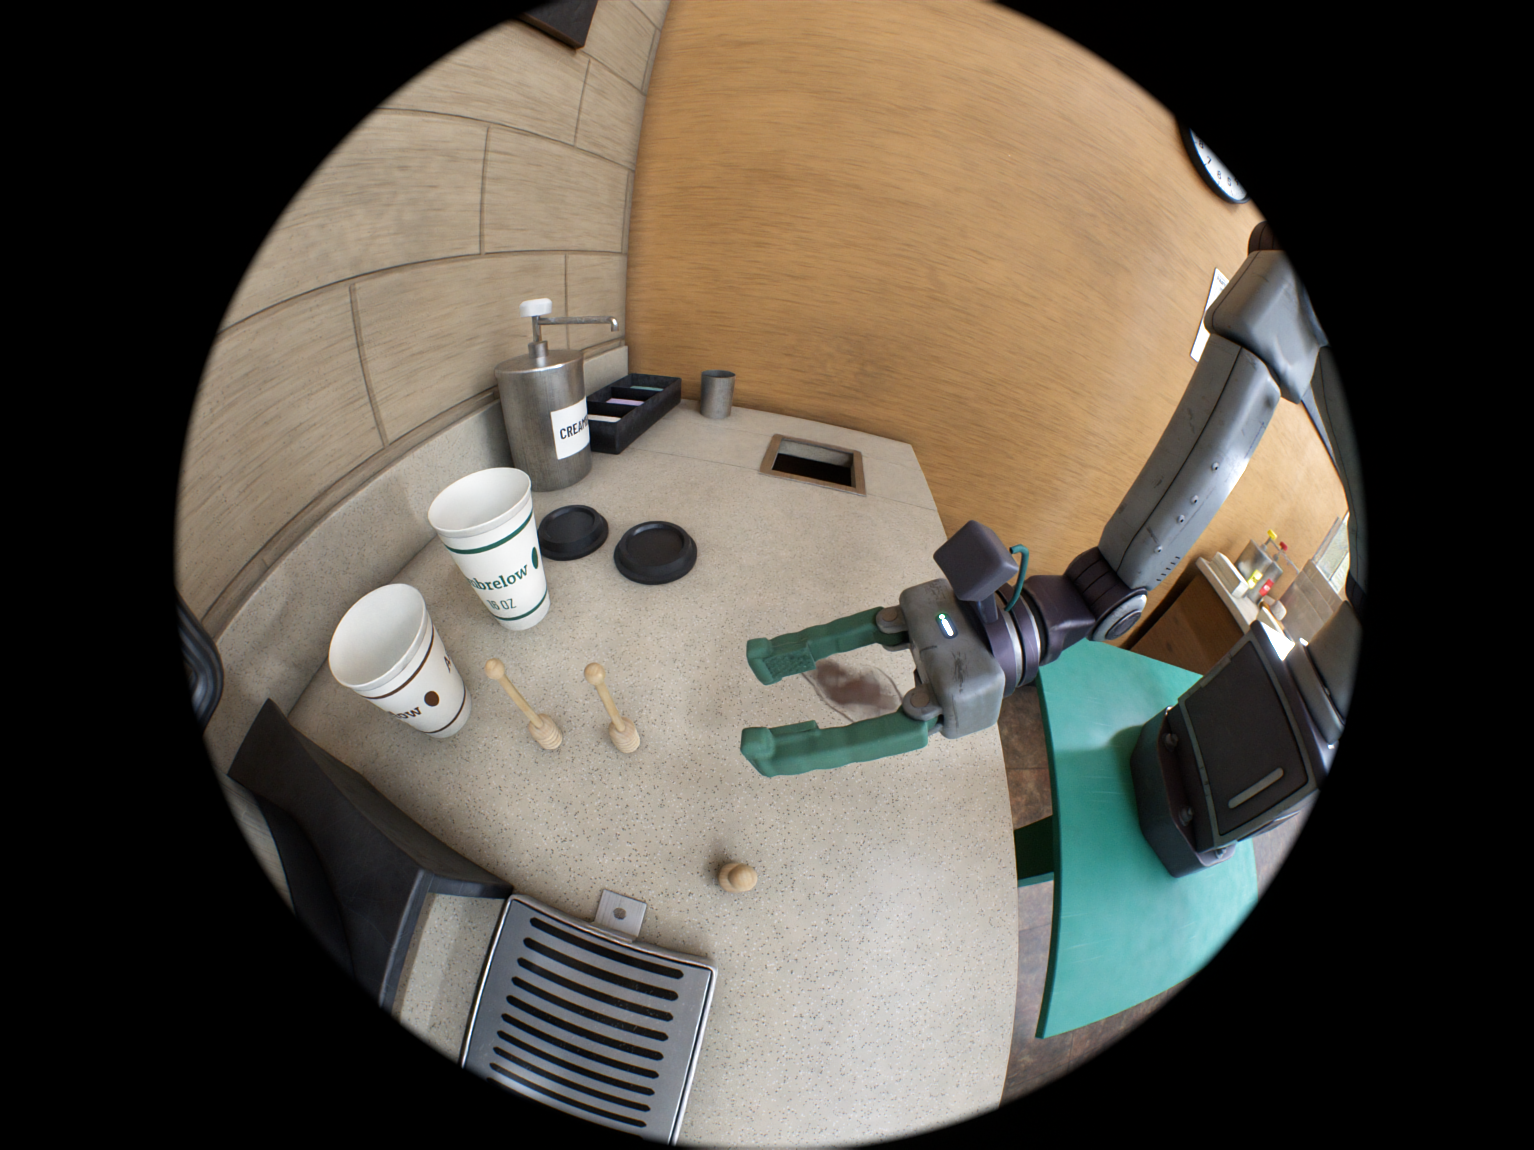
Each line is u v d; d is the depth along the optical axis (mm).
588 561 391
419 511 338
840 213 536
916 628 192
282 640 149
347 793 93
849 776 257
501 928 113
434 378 319
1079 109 212
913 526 540
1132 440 670
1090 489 789
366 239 137
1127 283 446
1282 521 563
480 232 278
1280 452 449
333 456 206
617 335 729
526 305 337
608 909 155
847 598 406
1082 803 240
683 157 479
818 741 170
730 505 510
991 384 701
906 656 354
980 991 117
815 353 740
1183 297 394
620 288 665
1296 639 440
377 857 69
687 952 145
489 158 212
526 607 294
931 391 744
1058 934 146
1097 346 567
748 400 834
